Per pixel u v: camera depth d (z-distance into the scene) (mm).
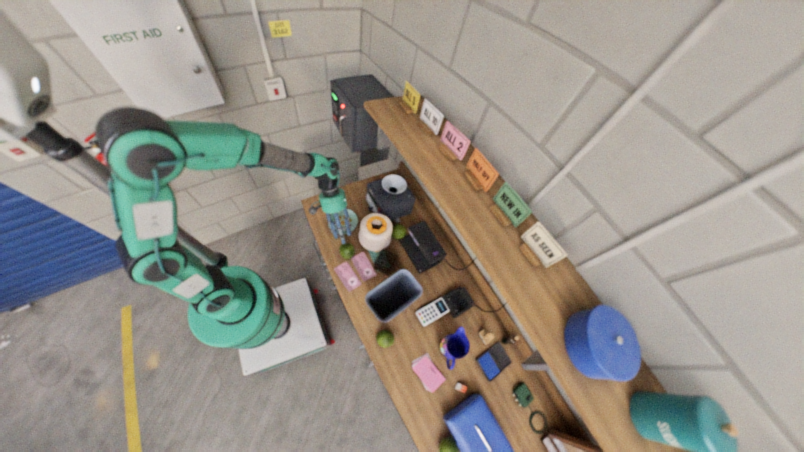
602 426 400
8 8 469
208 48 854
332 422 1370
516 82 559
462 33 630
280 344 1299
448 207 634
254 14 833
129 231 353
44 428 1006
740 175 270
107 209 1119
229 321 775
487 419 725
